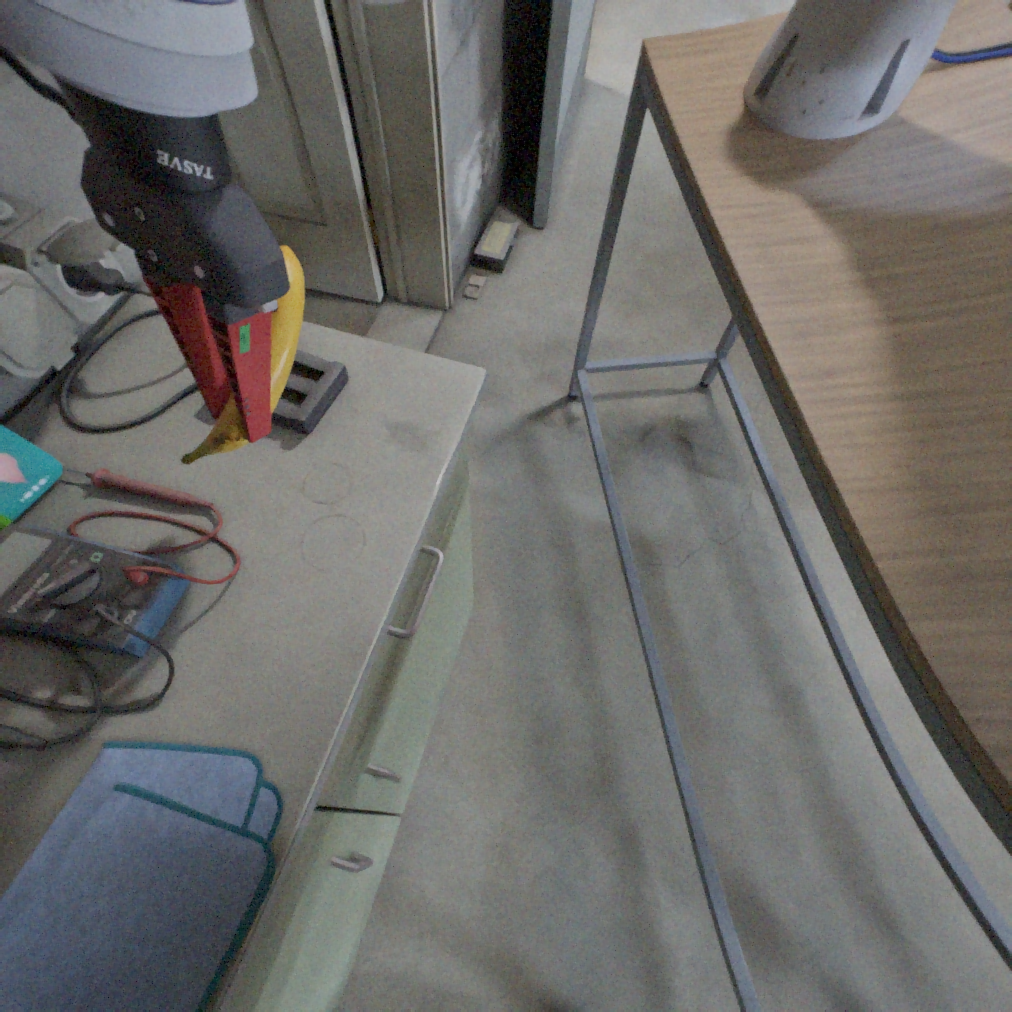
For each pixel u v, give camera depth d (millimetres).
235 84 269
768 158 819
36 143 562
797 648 1353
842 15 774
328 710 450
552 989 1054
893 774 1123
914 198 775
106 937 386
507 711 1264
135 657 465
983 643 498
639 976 1068
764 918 1114
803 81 810
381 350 629
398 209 1579
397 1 164
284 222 1653
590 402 1515
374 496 542
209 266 301
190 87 255
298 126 1423
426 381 610
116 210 317
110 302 581
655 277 1945
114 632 443
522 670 1306
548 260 1971
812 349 653
